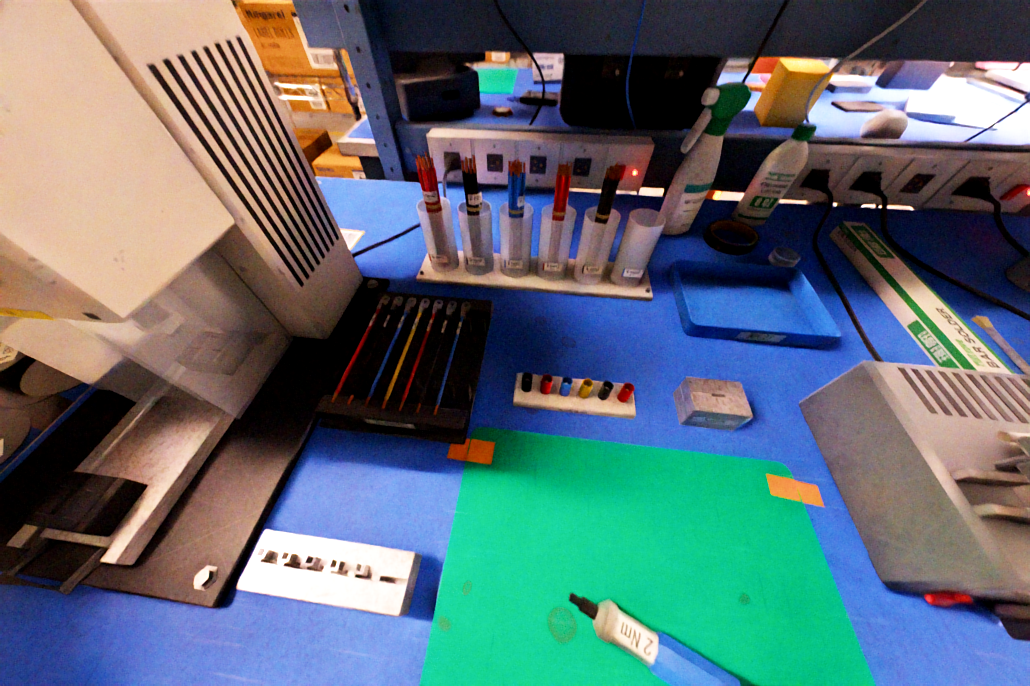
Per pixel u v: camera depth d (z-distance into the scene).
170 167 0.238
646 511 0.321
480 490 0.334
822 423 0.350
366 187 0.734
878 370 0.304
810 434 0.371
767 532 0.309
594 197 0.699
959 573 0.232
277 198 0.334
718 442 0.366
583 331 0.468
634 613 0.274
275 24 0.940
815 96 0.771
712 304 0.493
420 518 0.321
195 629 0.271
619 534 0.309
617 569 0.292
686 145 0.493
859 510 0.304
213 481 0.332
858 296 0.508
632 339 0.458
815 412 0.360
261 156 0.311
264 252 0.328
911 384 0.294
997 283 0.523
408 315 0.481
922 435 0.265
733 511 0.321
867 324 0.472
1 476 0.349
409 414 0.363
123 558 0.280
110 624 0.273
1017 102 0.926
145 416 0.362
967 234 0.606
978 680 0.249
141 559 0.291
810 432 0.372
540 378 0.405
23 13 0.167
